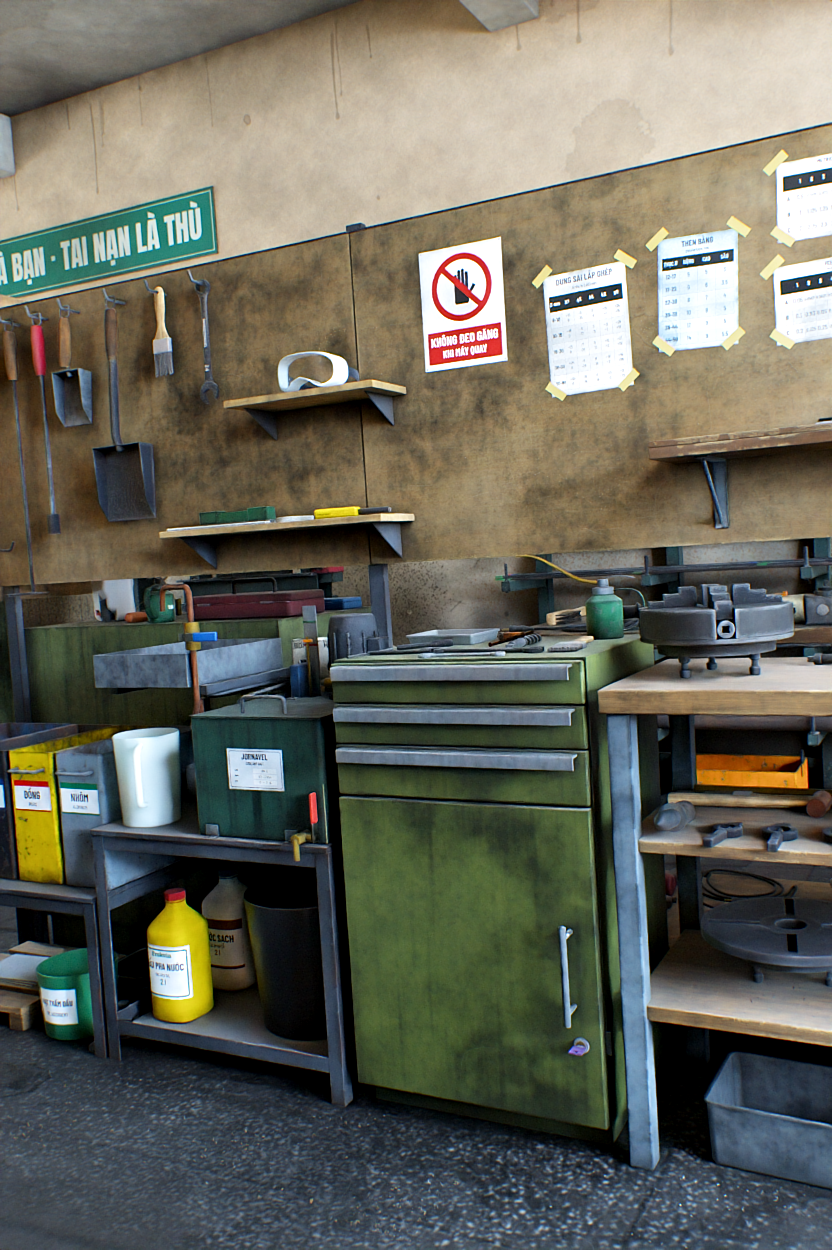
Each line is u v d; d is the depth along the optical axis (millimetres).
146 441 2725
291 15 4981
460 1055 1961
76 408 2775
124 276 5636
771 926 1877
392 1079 2031
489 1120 2003
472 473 2331
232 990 2505
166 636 2812
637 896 1783
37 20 4894
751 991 1833
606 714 1781
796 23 4094
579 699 1802
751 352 2051
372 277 2399
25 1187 1884
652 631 1828
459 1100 1969
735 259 2050
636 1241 1635
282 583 4862
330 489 2494
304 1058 2121
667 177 2094
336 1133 1992
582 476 2221
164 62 5364
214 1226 1738
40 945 2944
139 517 2708
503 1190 1784
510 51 4602
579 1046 1846
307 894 2444
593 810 1827
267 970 2234
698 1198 1731
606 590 2119
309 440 2508
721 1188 1754
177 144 5414
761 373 2046
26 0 4721
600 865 1847
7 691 6025
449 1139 1948
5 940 3176
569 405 2220
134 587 5402
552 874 1849
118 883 2405
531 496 2274
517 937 1889
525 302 2244
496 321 2275
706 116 4267
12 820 2512
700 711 1700
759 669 1834
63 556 2884
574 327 2201
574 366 2208
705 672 1909
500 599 4836
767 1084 1950
